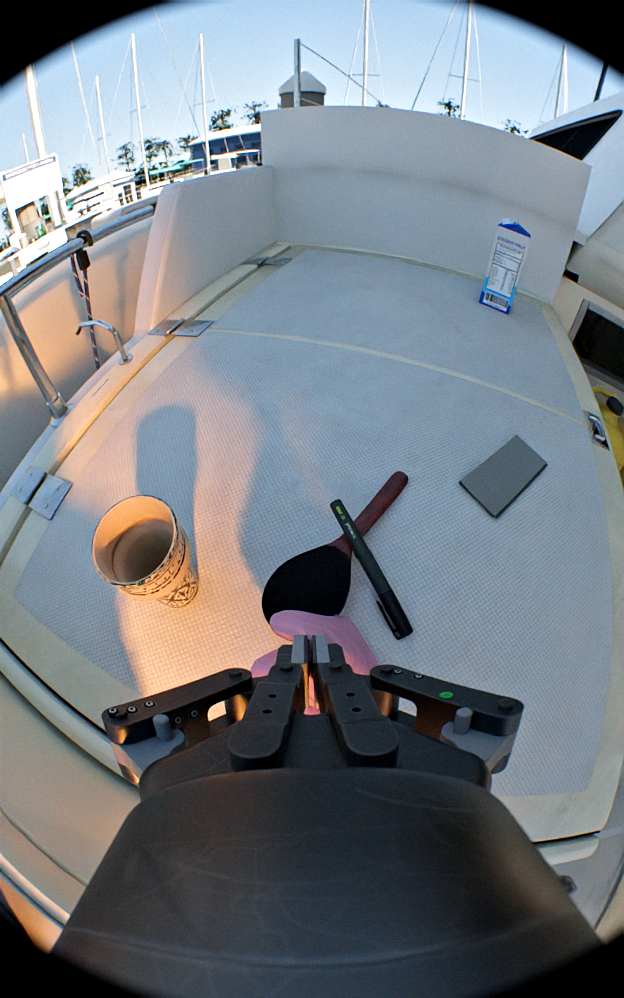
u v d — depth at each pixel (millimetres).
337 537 366
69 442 452
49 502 383
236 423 454
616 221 465
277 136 606
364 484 402
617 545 355
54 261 335
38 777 141
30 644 281
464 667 290
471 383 512
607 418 803
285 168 713
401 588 336
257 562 350
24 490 395
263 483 402
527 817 191
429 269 820
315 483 402
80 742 233
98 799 169
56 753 201
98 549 240
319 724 84
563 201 510
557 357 596
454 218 726
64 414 500
